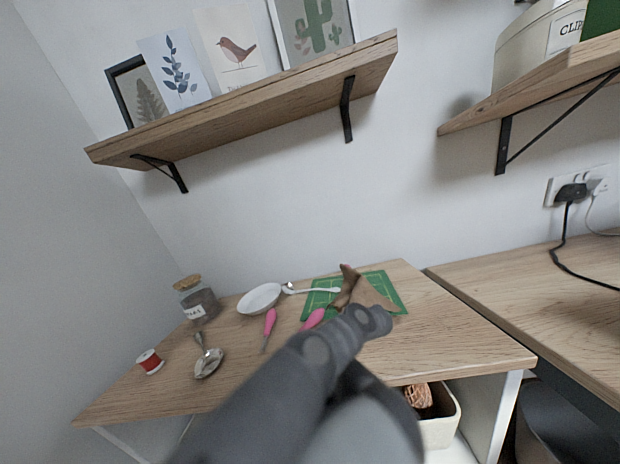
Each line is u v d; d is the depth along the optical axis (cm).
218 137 36.7
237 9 27.2
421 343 23.0
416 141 39.9
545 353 23.6
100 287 35.8
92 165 39.2
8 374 24.4
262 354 28.5
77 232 34.4
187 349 35.1
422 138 39.6
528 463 44.5
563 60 18.6
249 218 47.8
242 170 43.2
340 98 34.8
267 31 33.5
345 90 31.9
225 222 48.4
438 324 25.1
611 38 17.5
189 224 48.9
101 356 33.6
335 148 40.8
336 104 36.7
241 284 56.2
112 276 38.1
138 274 43.1
